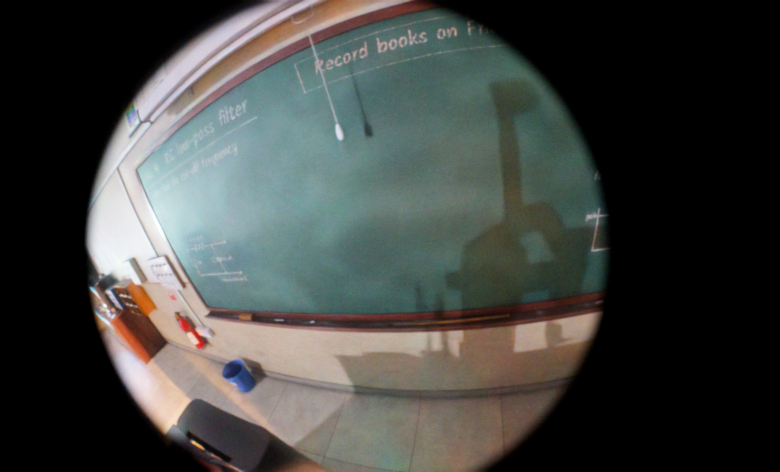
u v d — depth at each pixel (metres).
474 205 0.762
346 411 1.577
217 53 0.607
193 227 1.253
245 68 0.735
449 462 1.013
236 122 0.846
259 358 1.922
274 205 1.005
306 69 0.677
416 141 0.716
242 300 1.459
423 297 1.027
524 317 0.865
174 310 2.093
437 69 0.574
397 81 0.630
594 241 0.644
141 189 1.243
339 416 1.549
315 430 1.472
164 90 0.692
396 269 0.993
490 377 1.232
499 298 0.913
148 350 2.617
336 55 0.629
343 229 0.968
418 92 0.631
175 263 1.583
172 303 2.016
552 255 0.742
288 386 1.917
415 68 0.592
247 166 0.941
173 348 2.779
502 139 0.621
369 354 1.397
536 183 0.646
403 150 0.744
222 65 0.742
